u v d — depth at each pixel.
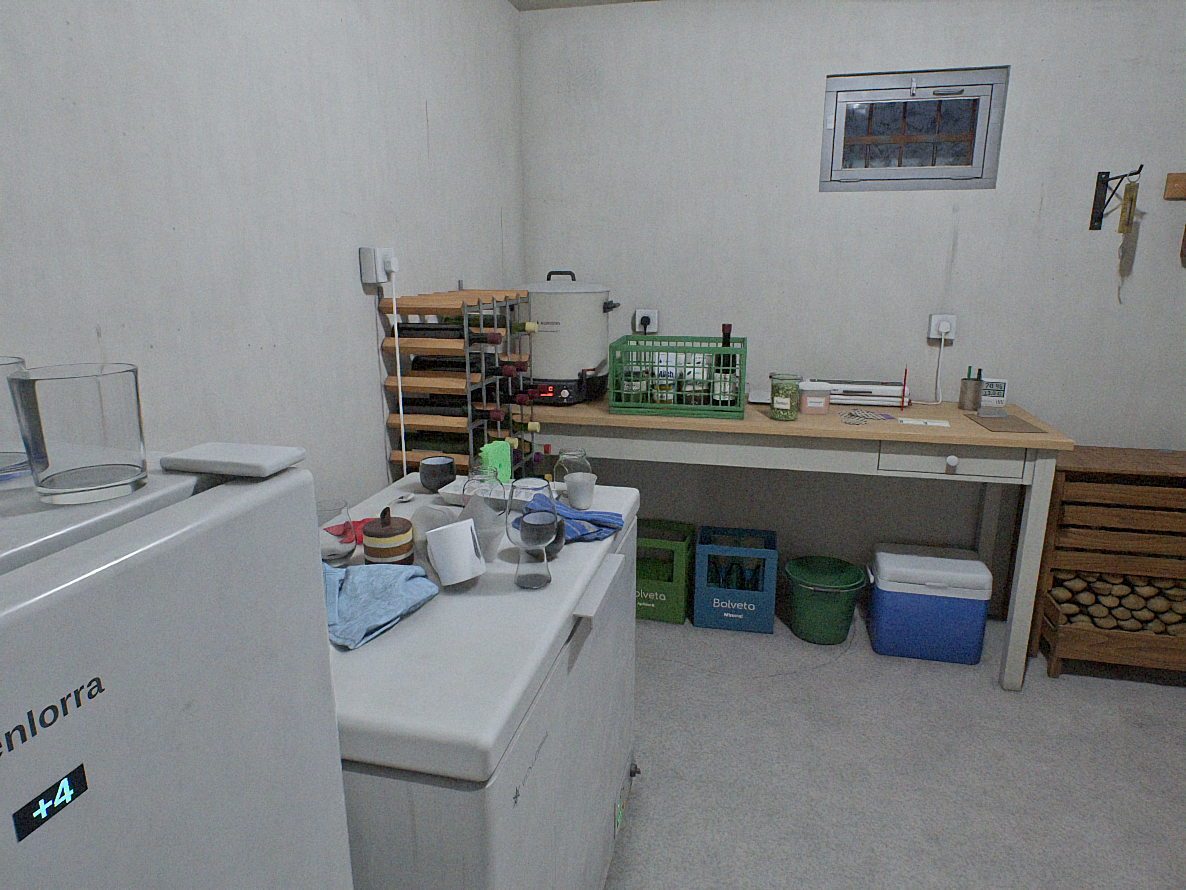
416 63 2.077
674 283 2.938
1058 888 1.678
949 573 2.534
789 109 2.697
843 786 2.001
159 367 1.265
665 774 2.047
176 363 1.300
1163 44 2.400
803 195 2.754
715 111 2.755
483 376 2.048
